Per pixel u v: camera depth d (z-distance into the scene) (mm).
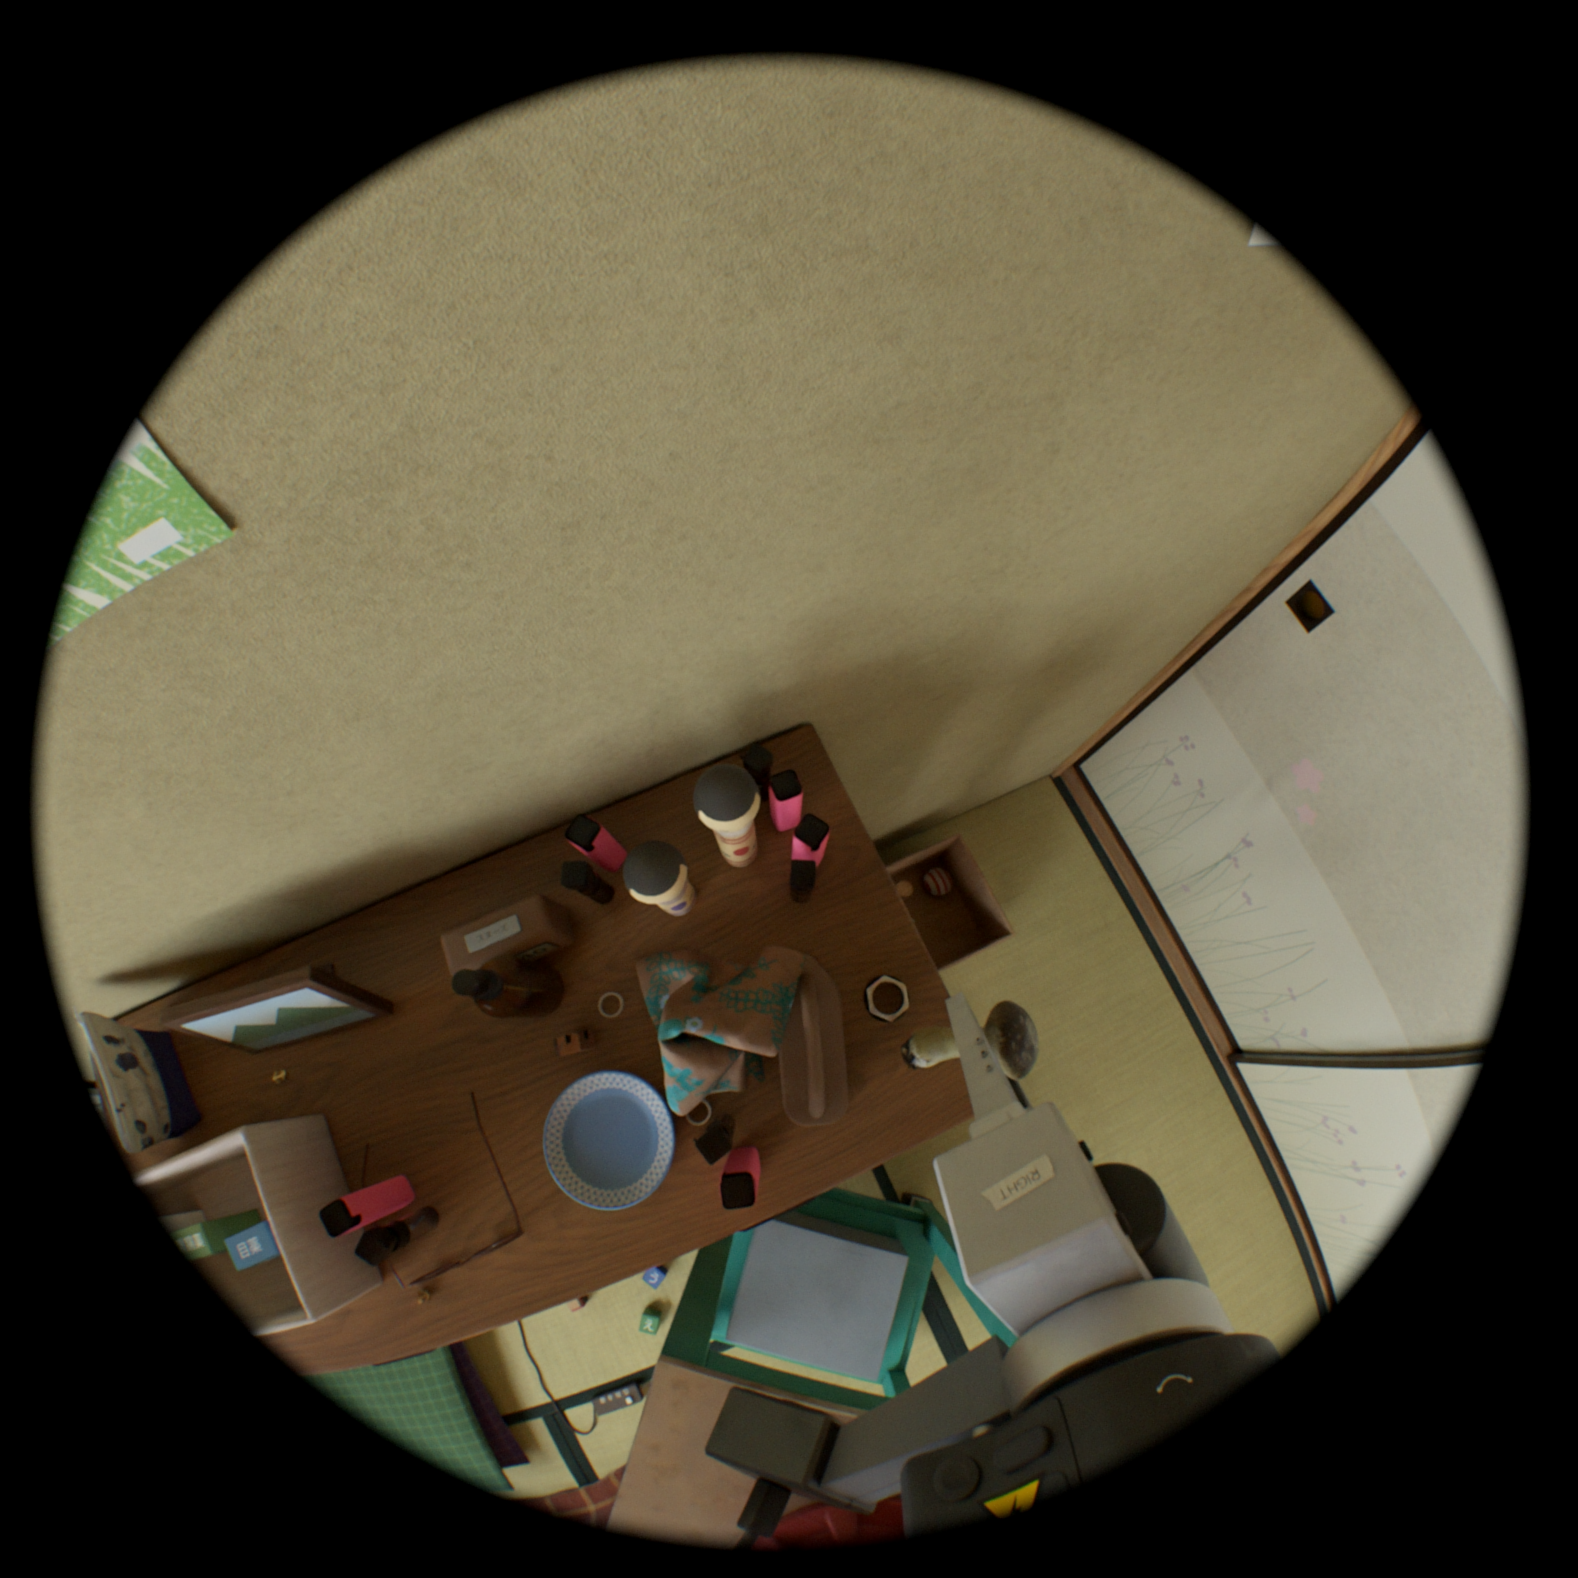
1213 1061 1506
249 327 180
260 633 300
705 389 293
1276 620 983
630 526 352
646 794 674
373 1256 449
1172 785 1390
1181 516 628
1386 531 747
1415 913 909
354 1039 595
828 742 794
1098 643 893
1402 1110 991
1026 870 1663
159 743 325
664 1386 474
